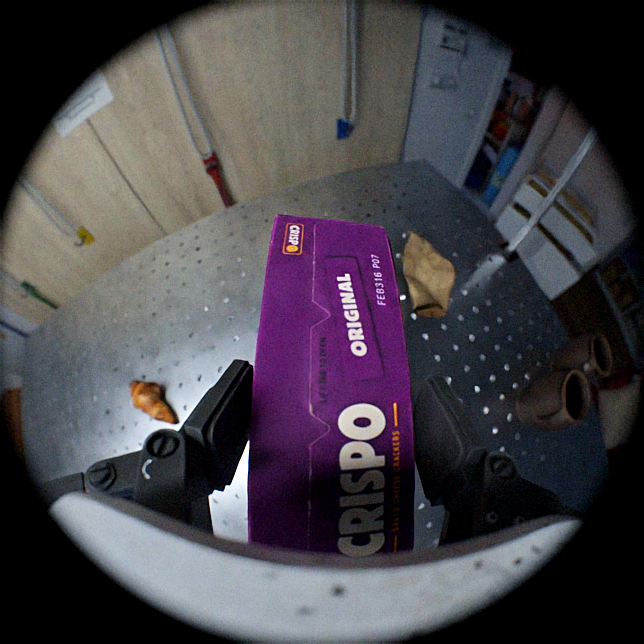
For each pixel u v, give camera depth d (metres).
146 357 0.462
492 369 0.415
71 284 0.715
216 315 0.495
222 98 0.470
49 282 0.619
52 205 0.412
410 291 0.460
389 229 0.569
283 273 0.101
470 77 0.544
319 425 0.076
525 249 0.919
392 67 0.498
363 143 0.795
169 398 0.424
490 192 1.748
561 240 0.751
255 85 0.470
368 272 0.106
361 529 0.060
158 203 0.687
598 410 0.657
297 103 0.572
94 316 0.519
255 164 0.735
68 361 0.463
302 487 0.066
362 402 0.080
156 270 0.562
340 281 0.102
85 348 0.478
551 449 0.321
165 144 0.516
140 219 0.698
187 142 0.549
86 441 0.371
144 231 0.752
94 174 0.448
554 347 0.417
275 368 0.082
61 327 0.514
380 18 0.316
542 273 0.887
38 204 0.343
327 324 0.092
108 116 0.330
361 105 0.632
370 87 0.568
